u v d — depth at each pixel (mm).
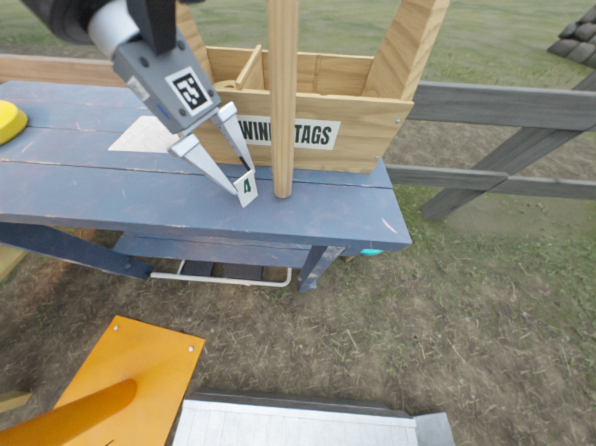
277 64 135
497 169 821
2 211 266
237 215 276
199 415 601
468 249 1114
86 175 313
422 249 1108
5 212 265
